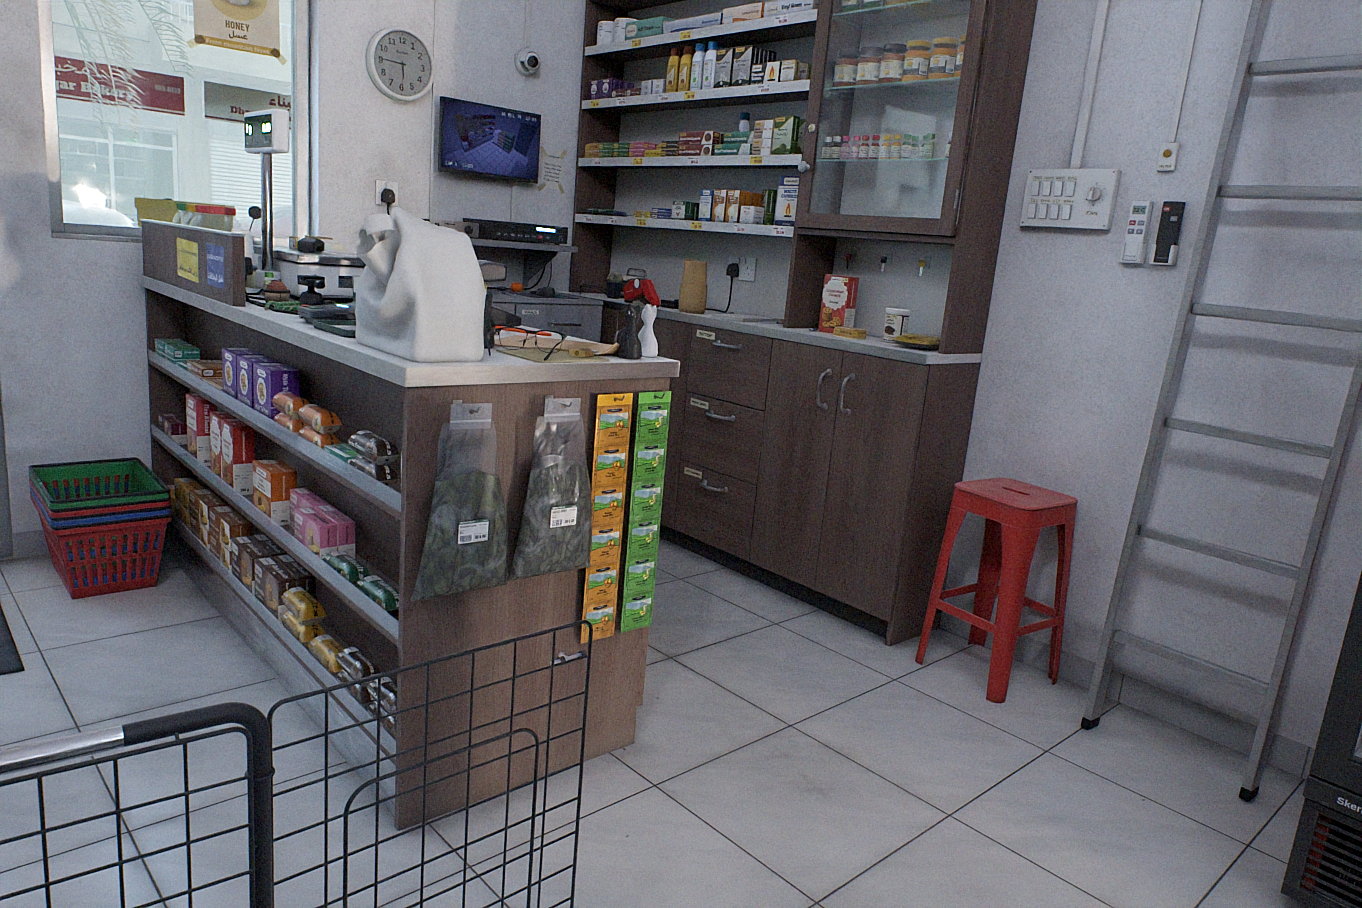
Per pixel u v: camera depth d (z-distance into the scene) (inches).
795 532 119.82
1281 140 86.00
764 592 125.05
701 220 133.76
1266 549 89.67
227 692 87.24
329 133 127.71
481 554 64.60
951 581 116.40
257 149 99.52
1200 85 90.71
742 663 102.98
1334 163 83.10
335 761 77.76
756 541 125.28
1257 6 83.30
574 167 154.88
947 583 116.86
